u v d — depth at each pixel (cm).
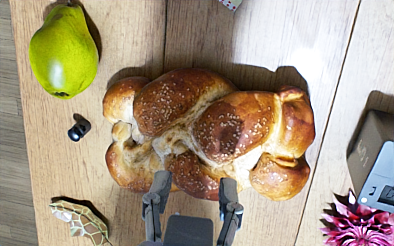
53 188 48.8
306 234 43.4
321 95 36.5
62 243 52.7
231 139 32.3
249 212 43.9
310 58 35.3
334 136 37.9
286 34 34.8
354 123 36.9
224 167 36.3
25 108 44.5
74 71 34.0
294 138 33.2
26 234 165.4
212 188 35.0
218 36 36.2
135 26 37.6
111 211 48.3
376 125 32.9
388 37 33.1
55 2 38.3
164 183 27.4
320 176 40.0
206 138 33.0
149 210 24.3
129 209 47.5
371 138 33.1
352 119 36.8
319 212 41.9
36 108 44.2
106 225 49.5
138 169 38.5
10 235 167.9
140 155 38.0
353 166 35.9
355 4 32.6
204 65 37.7
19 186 154.4
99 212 48.8
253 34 35.5
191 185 34.9
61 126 44.5
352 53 34.3
